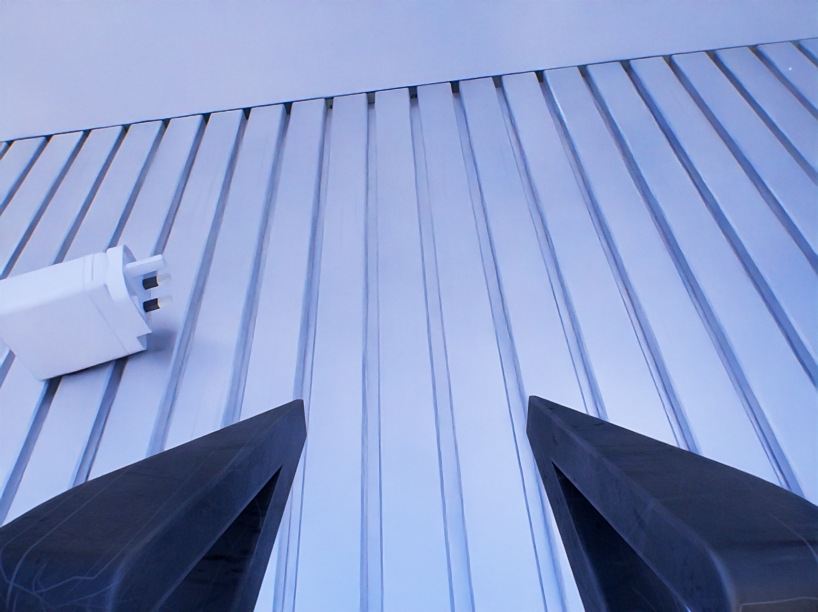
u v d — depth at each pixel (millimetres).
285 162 555
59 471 359
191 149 593
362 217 489
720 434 330
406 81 620
